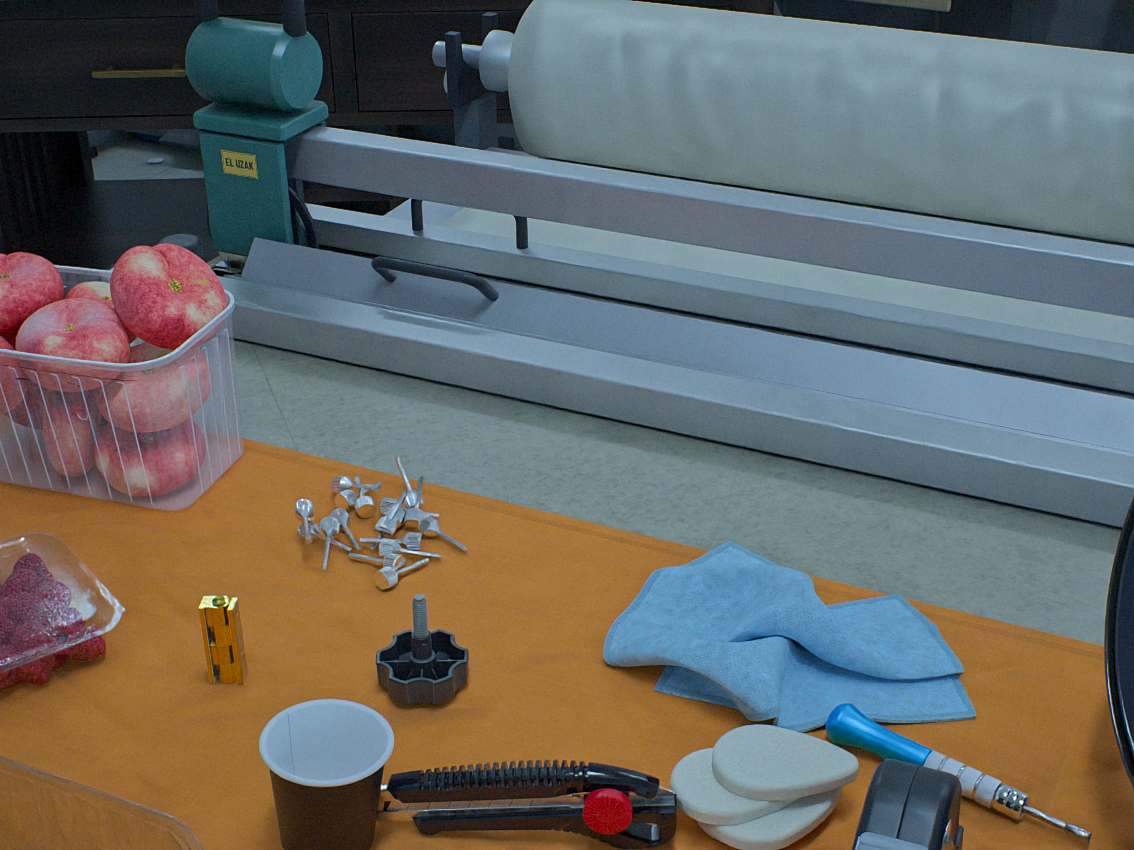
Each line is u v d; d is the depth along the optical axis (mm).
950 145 1392
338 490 1054
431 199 1289
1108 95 1338
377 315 1228
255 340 1260
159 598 961
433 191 1285
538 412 1161
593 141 1556
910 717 852
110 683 890
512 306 1234
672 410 1120
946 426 1065
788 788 763
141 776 822
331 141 1308
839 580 971
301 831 750
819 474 1080
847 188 1472
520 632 926
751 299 1264
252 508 1048
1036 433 1058
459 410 1166
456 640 921
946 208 1445
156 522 1035
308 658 908
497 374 1172
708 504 1049
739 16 1497
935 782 705
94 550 1007
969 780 792
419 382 1205
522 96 1554
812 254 1166
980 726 848
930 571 978
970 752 830
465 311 1247
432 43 2343
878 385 1124
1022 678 883
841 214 1150
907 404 1113
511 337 1192
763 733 796
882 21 3786
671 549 1000
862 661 870
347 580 975
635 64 1495
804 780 766
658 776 818
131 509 1049
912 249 1131
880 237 1137
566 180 1227
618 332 1199
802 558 992
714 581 942
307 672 896
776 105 1446
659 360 1158
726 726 851
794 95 1438
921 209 1463
